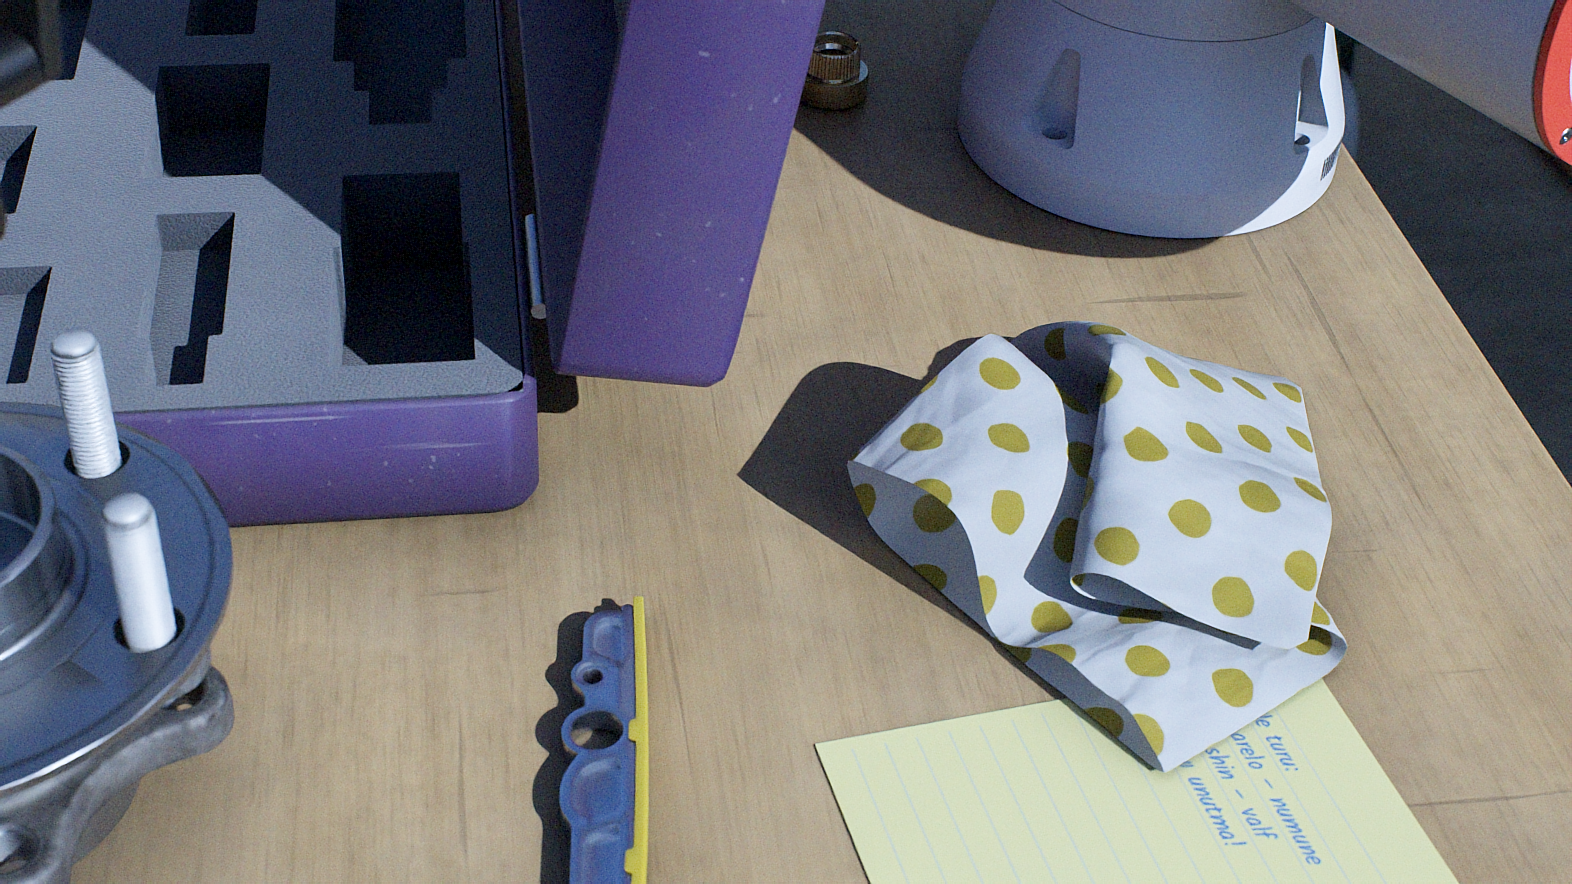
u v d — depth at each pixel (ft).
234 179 2.272
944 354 2.331
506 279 2.147
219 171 2.446
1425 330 2.406
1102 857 1.780
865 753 1.861
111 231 2.185
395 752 1.842
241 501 2.026
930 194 2.588
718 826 1.792
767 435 2.207
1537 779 1.873
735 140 1.845
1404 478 2.196
